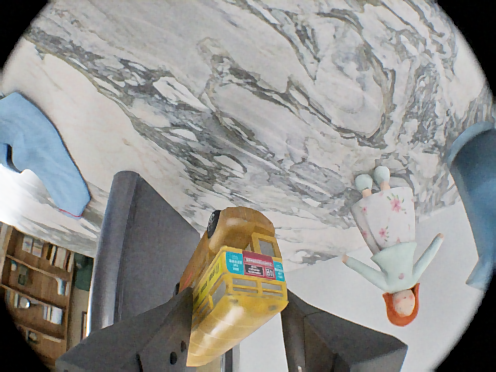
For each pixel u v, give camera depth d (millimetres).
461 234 258
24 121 134
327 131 169
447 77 109
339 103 146
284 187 235
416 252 326
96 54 107
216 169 209
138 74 125
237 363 577
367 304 369
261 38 110
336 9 90
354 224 322
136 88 134
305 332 73
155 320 71
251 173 215
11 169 159
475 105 121
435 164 197
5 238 1643
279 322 528
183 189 237
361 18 92
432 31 84
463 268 235
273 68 126
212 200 256
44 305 1547
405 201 175
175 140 177
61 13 76
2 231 1481
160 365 59
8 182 221
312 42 110
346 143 179
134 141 176
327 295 453
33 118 130
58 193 237
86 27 90
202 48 114
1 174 203
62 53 99
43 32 82
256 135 174
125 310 155
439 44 90
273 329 533
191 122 162
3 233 1492
